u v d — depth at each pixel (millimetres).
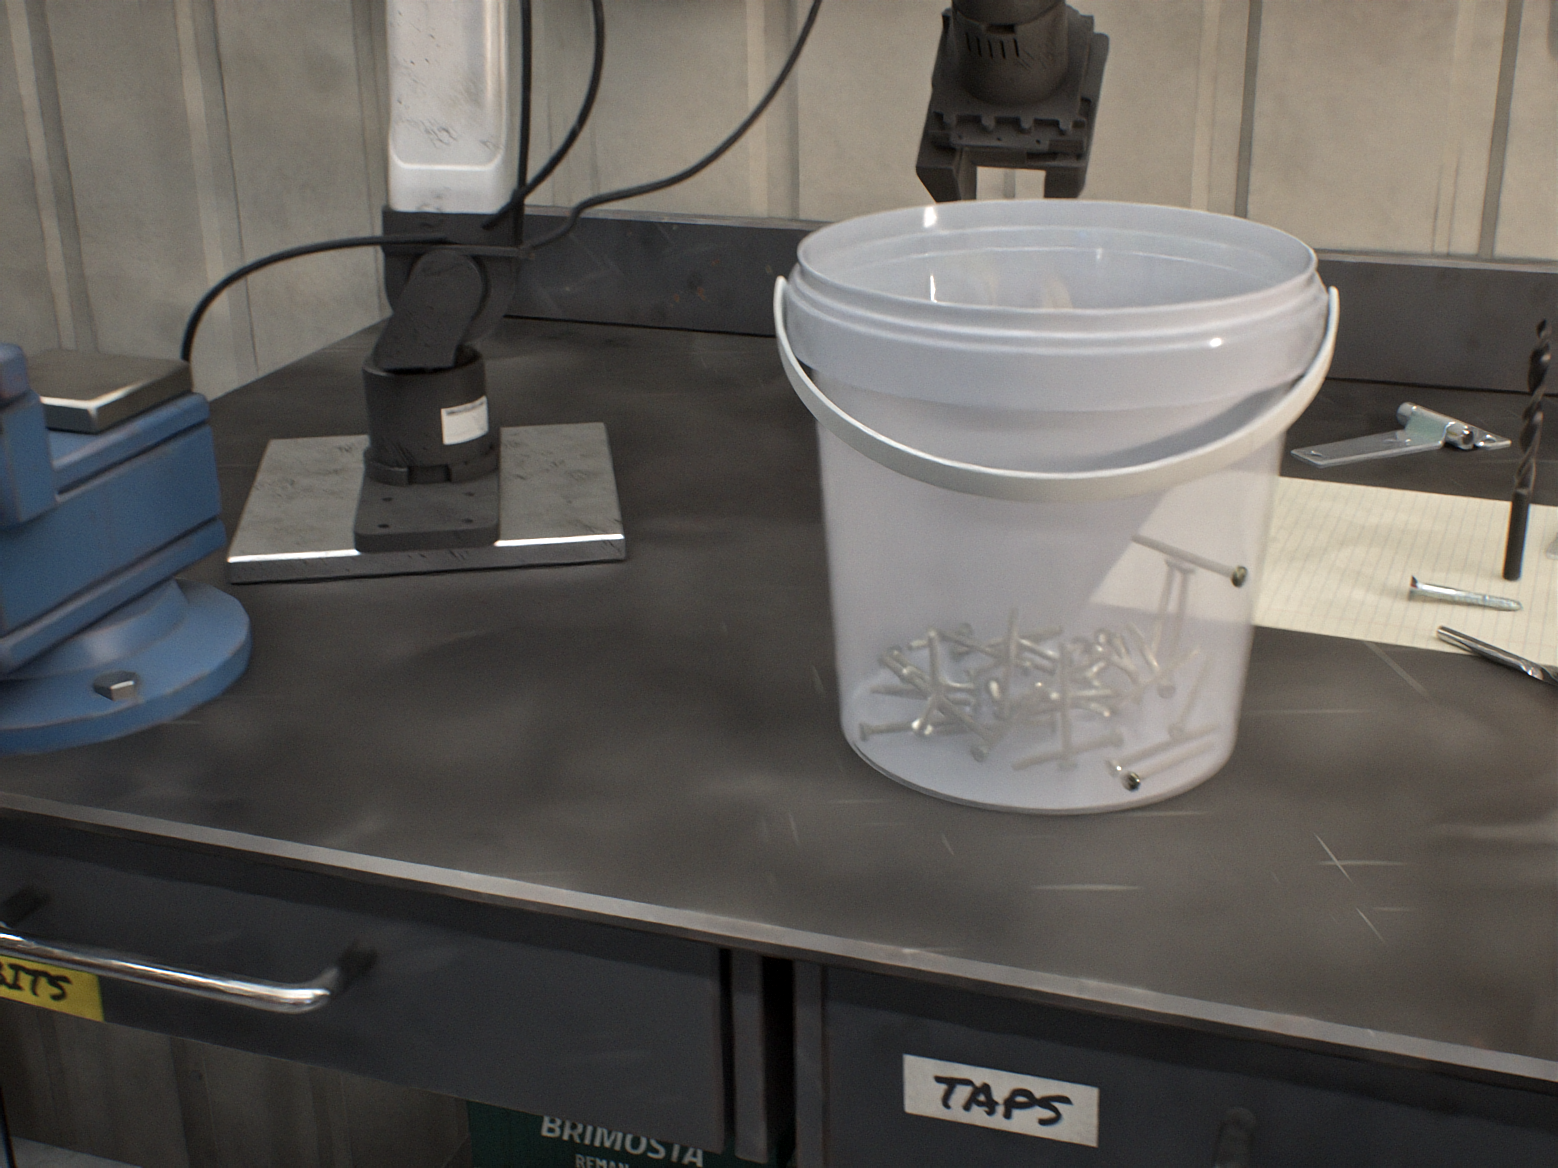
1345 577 936
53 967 811
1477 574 937
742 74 1341
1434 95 1201
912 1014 678
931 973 637
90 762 775
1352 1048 597
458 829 721
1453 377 1219
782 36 1332
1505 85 1190
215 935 774
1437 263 1199
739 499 1053
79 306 1606
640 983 712
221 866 760
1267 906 663
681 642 877
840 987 683
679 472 1096
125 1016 808
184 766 771
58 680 798
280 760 774
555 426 1132
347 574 952
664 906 669
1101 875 684
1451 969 627
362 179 1467
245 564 944
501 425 1183
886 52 1303
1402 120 1213
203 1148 1923
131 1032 1884
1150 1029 648
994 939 647
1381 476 1073
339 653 871
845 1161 711
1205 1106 652
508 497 1018
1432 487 1055
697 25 1339
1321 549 971
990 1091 678
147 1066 1894
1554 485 1055
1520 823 714
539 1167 1379
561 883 684
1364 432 1146
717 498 1055
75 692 795
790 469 1098
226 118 1494
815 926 656
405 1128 1808
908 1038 682
